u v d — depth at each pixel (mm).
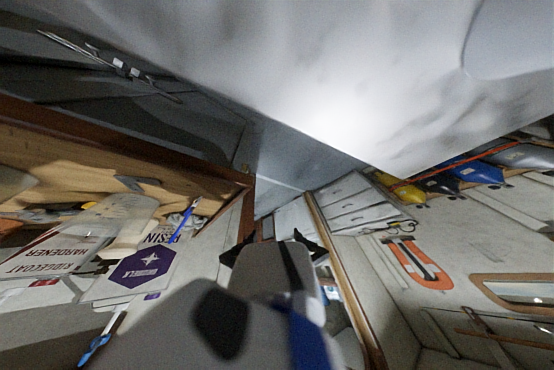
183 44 78
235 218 804
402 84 108
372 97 115
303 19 74
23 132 138
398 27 80
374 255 1391
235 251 189
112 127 217
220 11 69
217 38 77
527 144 789
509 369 649
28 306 301
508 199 933
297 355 52
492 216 952
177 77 652
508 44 79
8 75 190
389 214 1018
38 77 215
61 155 167
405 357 798
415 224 1135
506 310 782
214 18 71
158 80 478
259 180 1525
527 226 824
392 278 1212
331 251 1207
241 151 422
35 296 313
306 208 1735
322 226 1383
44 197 242
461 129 157
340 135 148
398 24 79
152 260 367
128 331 52
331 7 71
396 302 1130
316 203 1705
